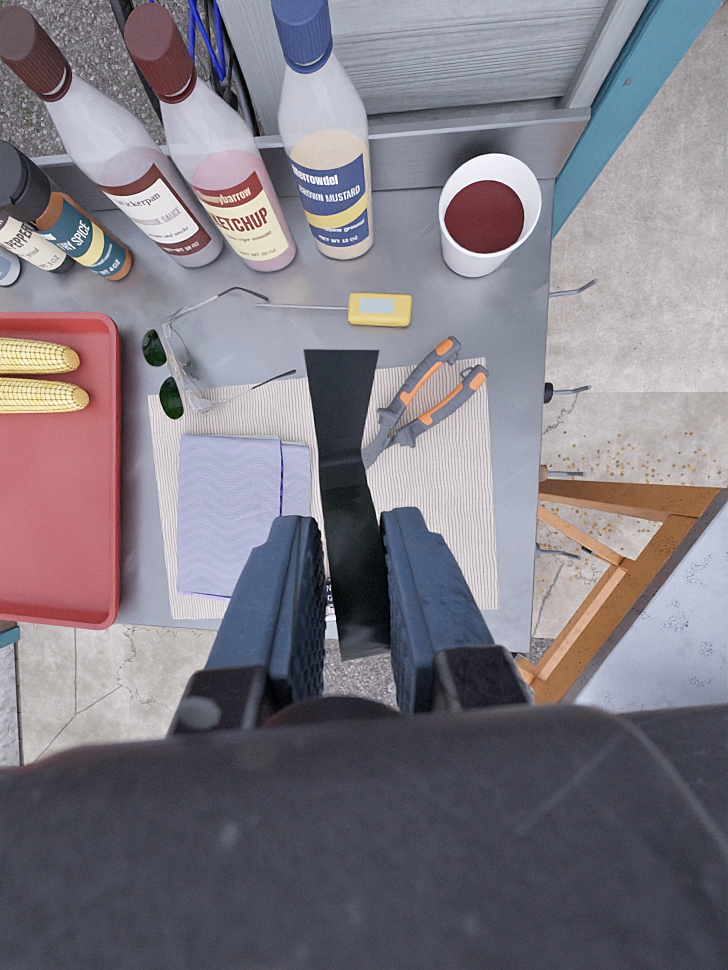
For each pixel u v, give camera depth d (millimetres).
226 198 274
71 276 405
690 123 1097
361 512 77
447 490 368
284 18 179
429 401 364
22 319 389
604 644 339
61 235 321
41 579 431
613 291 1152
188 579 398
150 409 399
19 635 1488
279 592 57
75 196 374
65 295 407
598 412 1181
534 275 349
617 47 273
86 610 423
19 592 436
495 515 369
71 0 1292
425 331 365
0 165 274
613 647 328
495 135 298
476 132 296
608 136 333
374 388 369
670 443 1162
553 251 1165
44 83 209
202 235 347
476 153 316
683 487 361
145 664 1434
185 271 389
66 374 410
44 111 1331
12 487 428
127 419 408
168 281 392
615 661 326
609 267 1149
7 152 273
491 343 358
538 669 1065
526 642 373
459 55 293
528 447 361
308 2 177
